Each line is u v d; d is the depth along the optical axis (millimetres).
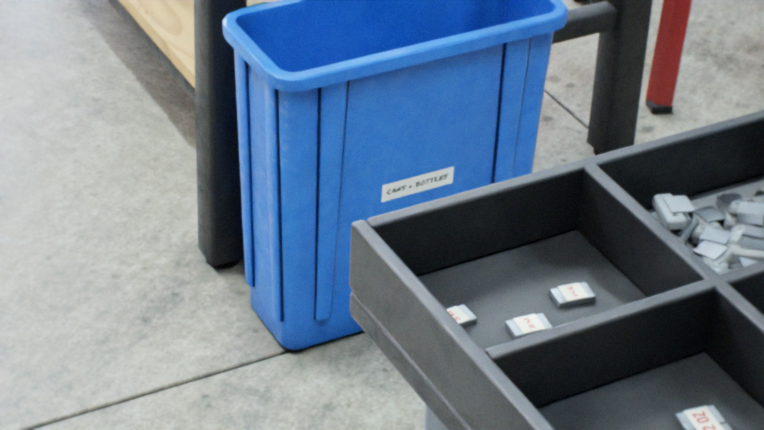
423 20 2227
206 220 2332
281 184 2095
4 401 2148
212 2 2150
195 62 2232
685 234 946
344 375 2209
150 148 2592
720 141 974
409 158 2148
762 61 2851
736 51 2873
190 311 2298
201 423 2131
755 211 955
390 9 2196
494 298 909
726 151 981
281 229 2132
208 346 2244
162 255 2390
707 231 942
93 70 2757
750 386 852
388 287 870
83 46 2814
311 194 2106
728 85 2788
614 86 2529
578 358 838
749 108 2737
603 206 928
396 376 2211
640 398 851
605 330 837
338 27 2173
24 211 2458
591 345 838
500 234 932
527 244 946
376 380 2204
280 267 2164
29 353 2221
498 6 2254
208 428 2124
